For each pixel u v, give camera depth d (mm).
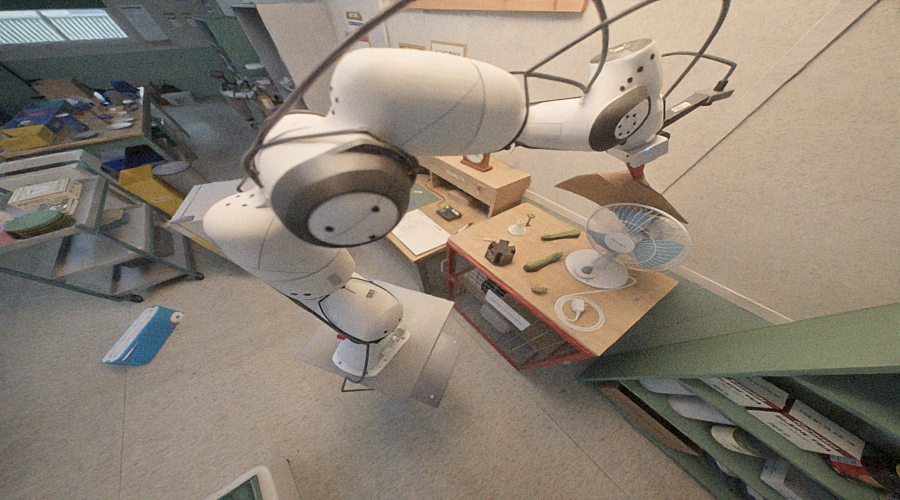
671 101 603
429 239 1158
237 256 241
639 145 442
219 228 219
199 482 1154
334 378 1465
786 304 670
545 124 393
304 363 1528
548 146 424
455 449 1229
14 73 4262
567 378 1453
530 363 1222
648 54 311
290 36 1533
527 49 784
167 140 3338
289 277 279
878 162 444
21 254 2218
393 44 1261
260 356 1560
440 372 1472
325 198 163
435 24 993
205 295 1889
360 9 1294
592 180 660
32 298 1885
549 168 990
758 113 514
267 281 287
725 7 250
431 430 1284
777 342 645
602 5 211
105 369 1514
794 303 656
